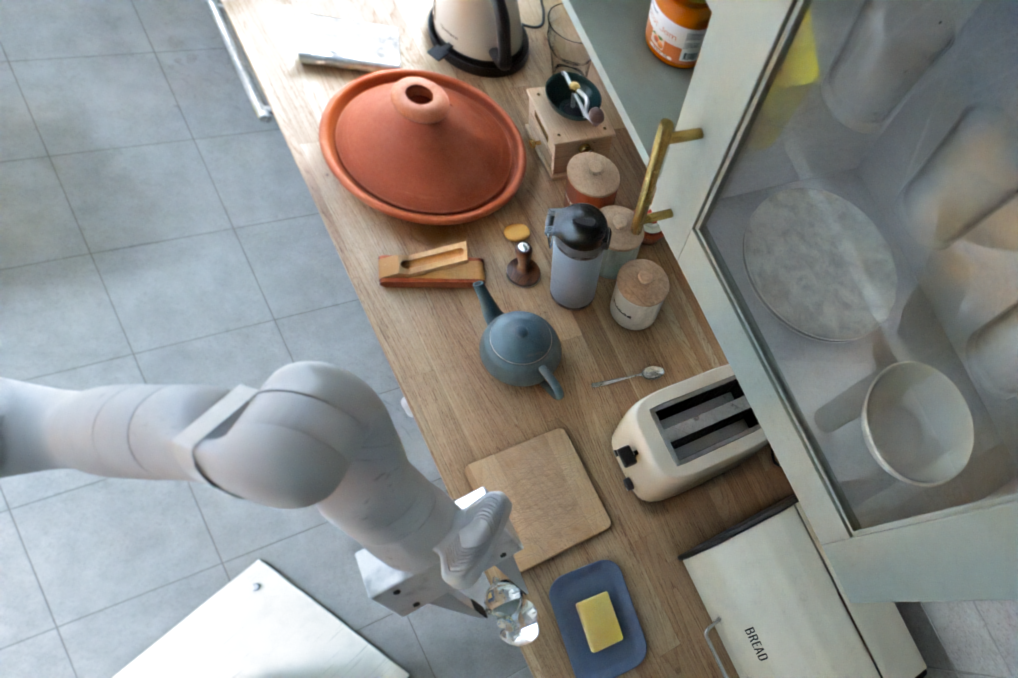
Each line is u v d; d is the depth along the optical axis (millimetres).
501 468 1038
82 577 1445
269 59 1086
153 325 1631
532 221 1199
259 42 1087
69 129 1676
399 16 1207
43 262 1576
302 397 421
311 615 1586
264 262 1775
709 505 1184
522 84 1274
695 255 653
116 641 1438
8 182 1592
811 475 627
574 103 1155
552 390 1079
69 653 1402
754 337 625
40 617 1399
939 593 518
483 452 1048
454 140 1065
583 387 1149
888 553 561
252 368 1693
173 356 1630
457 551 547
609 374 1176
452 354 1072
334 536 1662
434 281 1074
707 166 563
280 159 1868
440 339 1071
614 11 740
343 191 1075
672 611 1101
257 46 1084
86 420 418
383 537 507
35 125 1648
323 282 1822
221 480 400
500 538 611
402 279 1054
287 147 1886
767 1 417
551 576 1037
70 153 1662
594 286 1129
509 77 1266
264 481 397
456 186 1085
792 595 1029
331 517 477
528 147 1240
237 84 1878
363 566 572
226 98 1855
